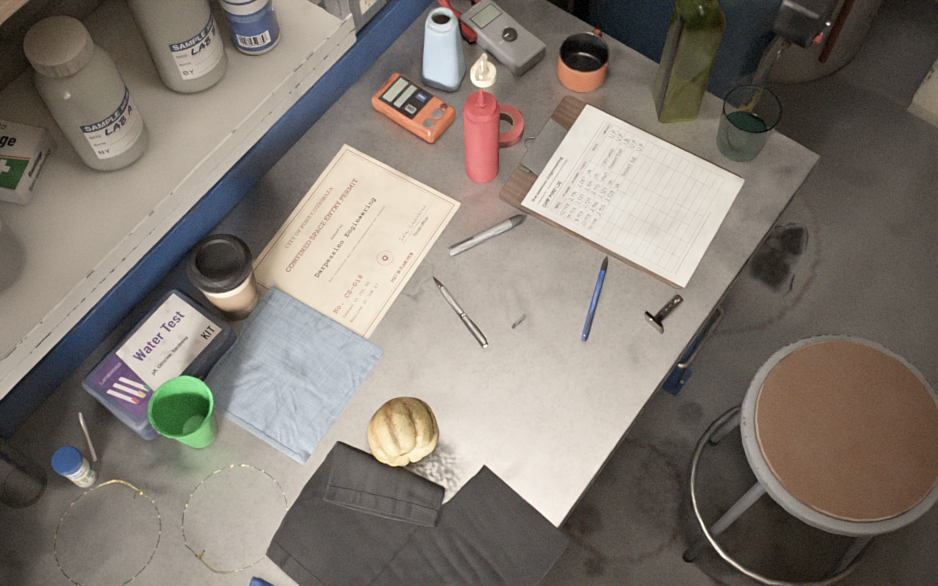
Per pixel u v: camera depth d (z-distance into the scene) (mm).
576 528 2271
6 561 1354
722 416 2162
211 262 1393
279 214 1577
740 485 2310
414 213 1575
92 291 989
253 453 1415
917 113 2723
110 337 1491
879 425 1730
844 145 2696
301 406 1442
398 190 1593
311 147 1629
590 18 2146
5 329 970
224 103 1080
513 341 1484
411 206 1581
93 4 1130
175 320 1439
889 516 1664
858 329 2471
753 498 1837
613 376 1460
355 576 1339
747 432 1739
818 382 1764
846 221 2598
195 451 1417
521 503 1378
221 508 1383
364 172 1607
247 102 1080
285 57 1105
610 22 2042
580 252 1545
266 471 1404
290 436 1424
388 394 1451
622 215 1567
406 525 1367
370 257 1543
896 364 1777
